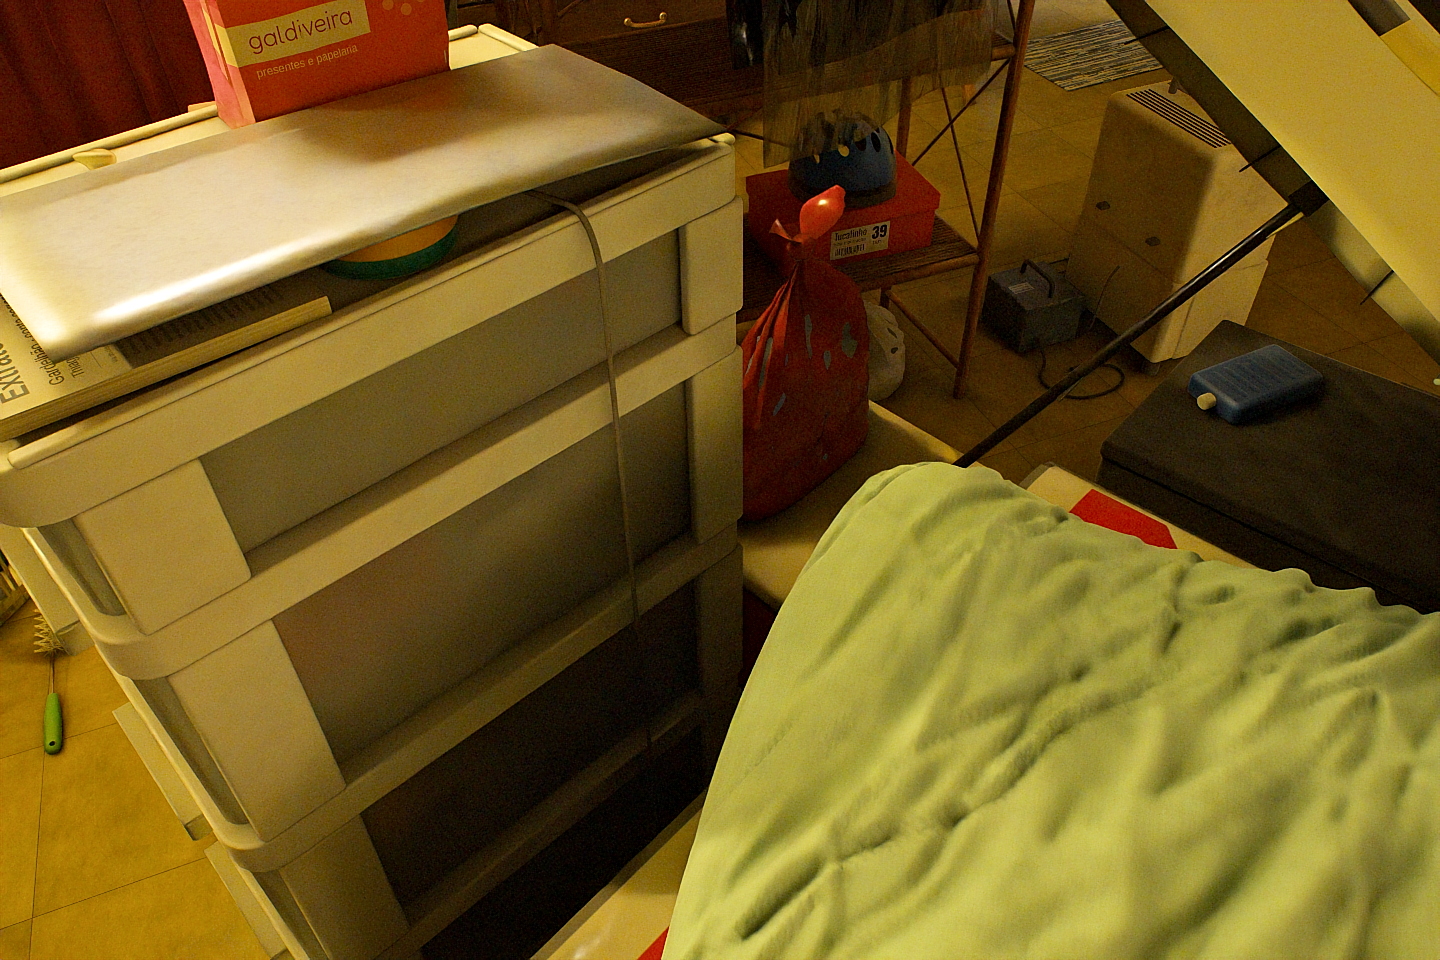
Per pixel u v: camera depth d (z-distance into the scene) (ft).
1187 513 4.719
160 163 2.626
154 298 2.144
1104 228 7.682
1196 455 4.733
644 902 2.571
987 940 1.955
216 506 2.342
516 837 3.947
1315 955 1.964
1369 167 1.669
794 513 4.696
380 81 3.049
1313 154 1.656
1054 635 2.418
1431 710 2.414
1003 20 12.808
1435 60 1.831
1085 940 1.944
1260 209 6.987
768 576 4.430
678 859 2.648
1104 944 1.935
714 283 3.124
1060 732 2.294
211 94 10.227
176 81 10.026
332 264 2.454
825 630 2.490
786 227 6.477
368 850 3.315
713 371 3.327
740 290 3.223
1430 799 2.202
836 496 4.769
